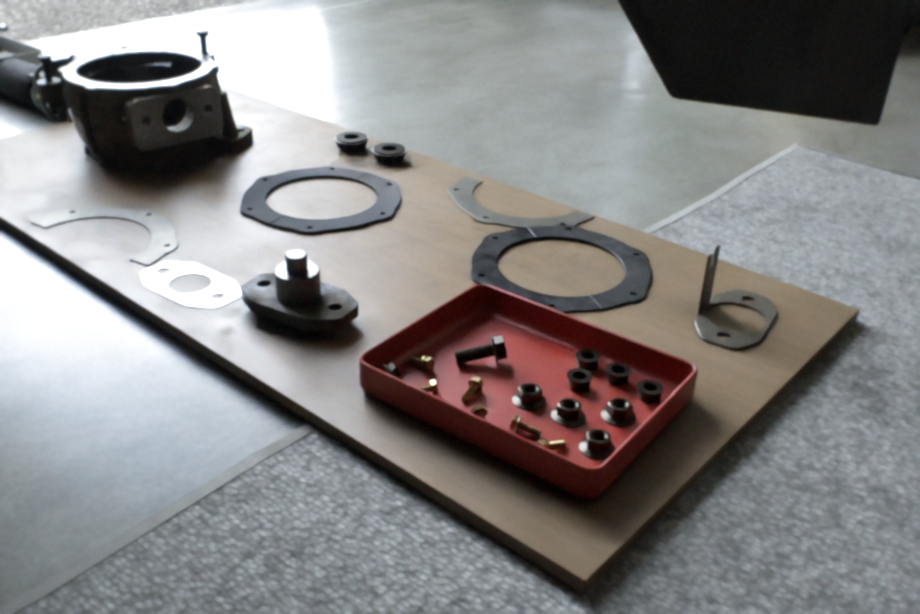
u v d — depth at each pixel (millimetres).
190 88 1098
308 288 802
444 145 1271
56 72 1280
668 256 962
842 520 641
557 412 703
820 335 833
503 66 1630
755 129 1384
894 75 1692
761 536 624
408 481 655
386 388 709
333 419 701
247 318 826
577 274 920
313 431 706
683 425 709
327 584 574
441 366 762
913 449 713
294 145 1213
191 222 997
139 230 976
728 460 694
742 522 636
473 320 828
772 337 827
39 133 1227
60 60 1284
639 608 566
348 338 802
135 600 556
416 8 2011
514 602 567
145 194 1059
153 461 675
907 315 898
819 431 729
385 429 693
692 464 668
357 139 1194
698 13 226
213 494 641
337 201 1058
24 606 547
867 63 343
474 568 591
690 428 706
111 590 562
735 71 255
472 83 1532
